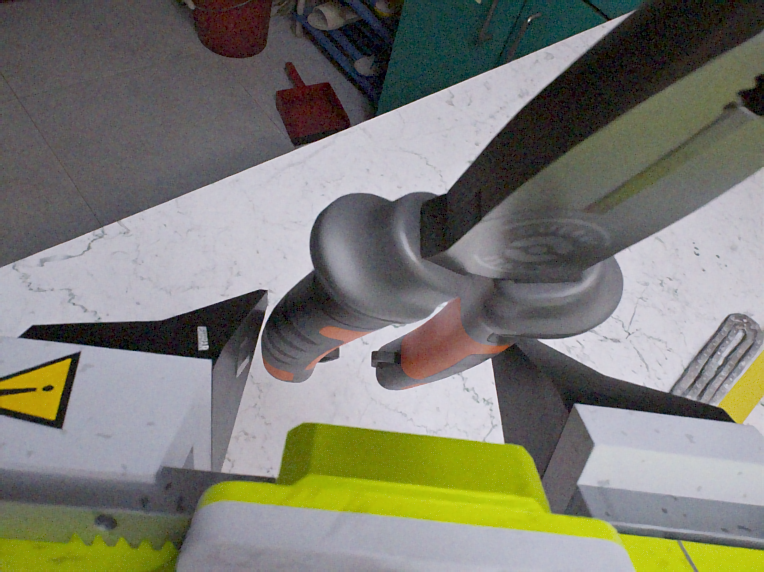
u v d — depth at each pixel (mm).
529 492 65
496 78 551
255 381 333
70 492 70
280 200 411
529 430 122
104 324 108
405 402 346
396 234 83
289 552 56
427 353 157
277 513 59
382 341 366
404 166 458
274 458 311
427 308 96
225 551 56
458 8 1103
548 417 112
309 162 437
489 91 538
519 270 88
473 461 68
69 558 72
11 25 1617
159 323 114
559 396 108
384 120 483
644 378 396
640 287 442
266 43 1813
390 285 88
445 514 62
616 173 59
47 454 73
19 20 1635
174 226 379
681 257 471
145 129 1520
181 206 389
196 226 382
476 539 60
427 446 69
